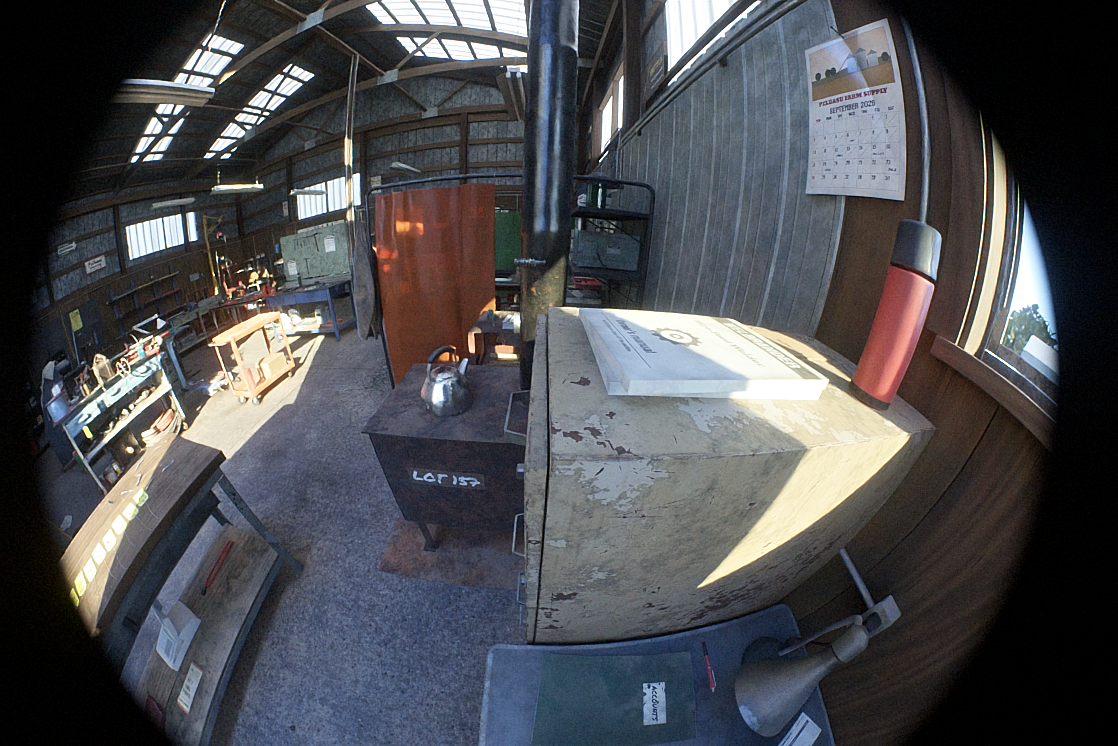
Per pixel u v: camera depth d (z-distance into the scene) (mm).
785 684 183
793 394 257
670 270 1417
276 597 880
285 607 855
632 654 435
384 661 792
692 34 831
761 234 691
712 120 778
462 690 746
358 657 774
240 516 1208
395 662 800
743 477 203
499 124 5211
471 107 4863
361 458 1875
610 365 277
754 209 699
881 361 225
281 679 540
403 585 1140
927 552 161
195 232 4083
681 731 257
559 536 238
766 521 244
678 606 373
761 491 215
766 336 451
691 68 775
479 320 1516
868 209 302
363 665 748
